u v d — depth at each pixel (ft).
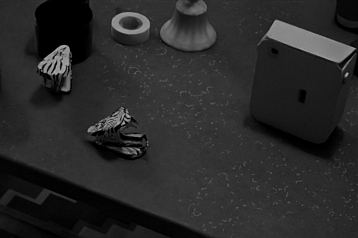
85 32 4.249
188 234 3.618
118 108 4.106
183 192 3.743
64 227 6.991
